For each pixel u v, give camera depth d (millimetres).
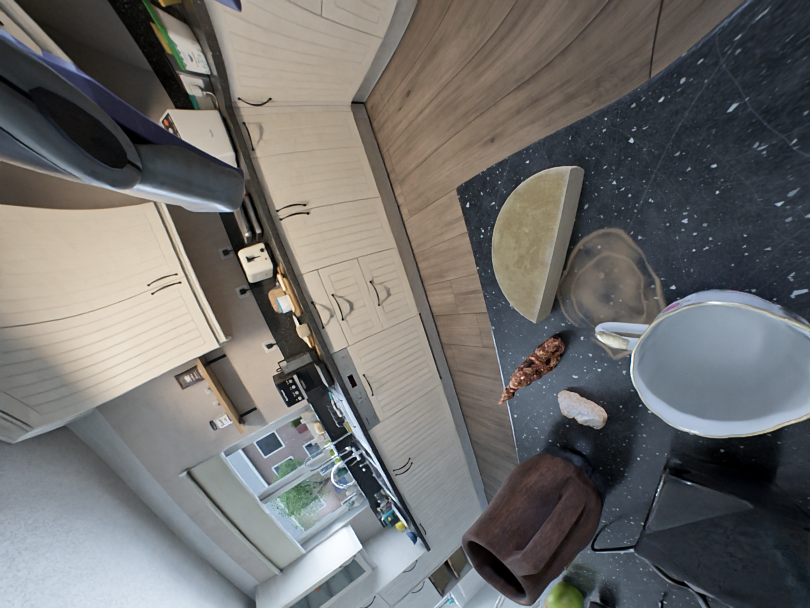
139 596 1031
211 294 1528
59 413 915
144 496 1378
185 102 1201
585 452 301
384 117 1353
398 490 1960
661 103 116
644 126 126
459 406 2319
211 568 1648
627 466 259
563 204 174
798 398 96
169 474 1473
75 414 954
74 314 904
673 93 112
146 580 1099
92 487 1095
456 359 2019
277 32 760
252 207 1279
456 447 2277
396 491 1923
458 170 1193
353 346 1594
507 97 828
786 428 134
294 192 1250
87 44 1034
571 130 159
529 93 765
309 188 1291
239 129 1005
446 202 1359
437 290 1803
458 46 832
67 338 901
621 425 246
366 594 1997
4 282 811
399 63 1066
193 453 1565
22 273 826
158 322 1123
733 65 99
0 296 810
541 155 187
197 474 1579
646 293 178
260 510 1871
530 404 343
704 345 152
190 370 1433
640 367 159
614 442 261
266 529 1909
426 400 1998
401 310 1759
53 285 862
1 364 829
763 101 97
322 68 961
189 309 1209
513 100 820
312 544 2206
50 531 892
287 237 1276
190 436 1547
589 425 268
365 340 1636
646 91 118
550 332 268
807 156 96
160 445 1429
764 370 122
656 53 513
